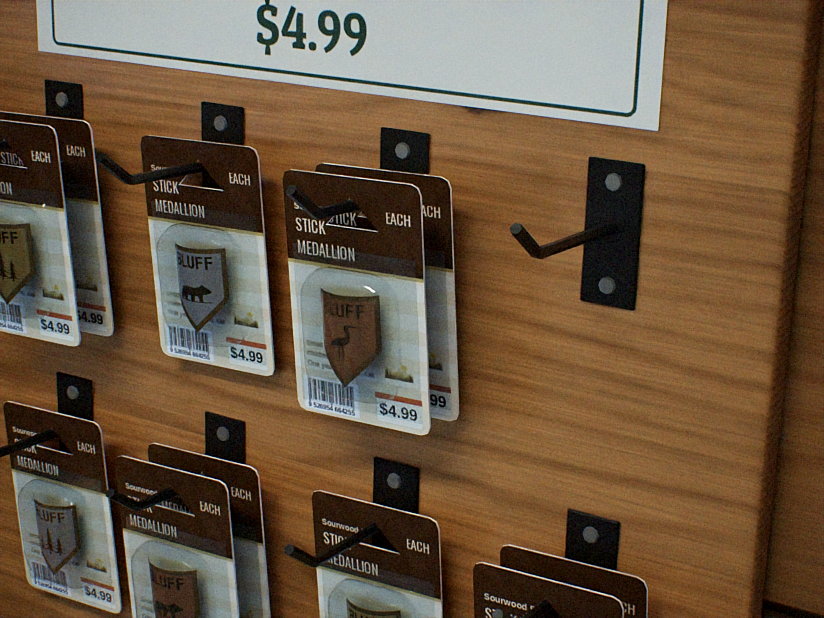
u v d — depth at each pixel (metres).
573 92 0.575
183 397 0.716
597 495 0.610
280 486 0.697
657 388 0.585
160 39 0.673
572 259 0.592
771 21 0.530
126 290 0.719
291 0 0.632
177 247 0.666
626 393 0.593
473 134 0.602
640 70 0.559
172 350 0.698
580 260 0.590
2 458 0.792
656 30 0.552
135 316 0.720
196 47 0.664
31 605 0.806
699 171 0.557
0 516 0.803
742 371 0.566
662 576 0.603
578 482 0.613
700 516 0.588
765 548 0.588
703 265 0.564
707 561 0.591
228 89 0.661
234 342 0.677
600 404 0.600
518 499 0.630
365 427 0.663
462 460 0.641
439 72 0.603
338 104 0.633
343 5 0.620
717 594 0.592
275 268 0.669
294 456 0.688
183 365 0.711
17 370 0.771
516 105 0.589
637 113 0.563
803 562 0.590
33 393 0.769
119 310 0.724
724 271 0.560
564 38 0.572
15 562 0.805
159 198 0.675
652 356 0.583
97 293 0.713
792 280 0.558
